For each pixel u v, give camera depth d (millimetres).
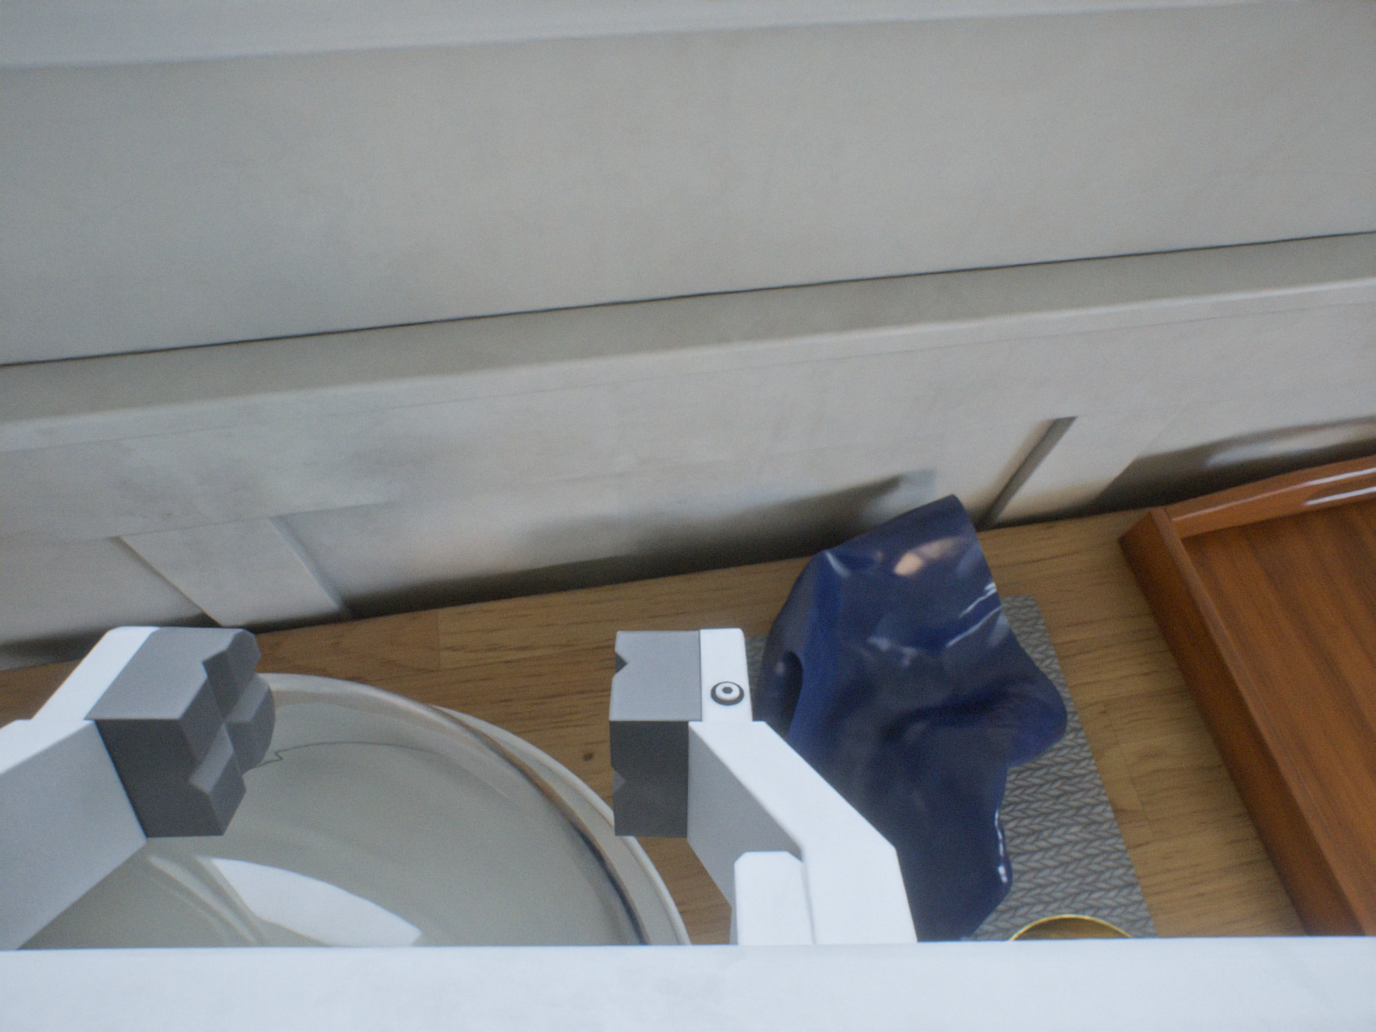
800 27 242
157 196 251
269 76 226
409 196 267
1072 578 531
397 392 307
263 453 350
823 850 77
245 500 377
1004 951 62
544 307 322
